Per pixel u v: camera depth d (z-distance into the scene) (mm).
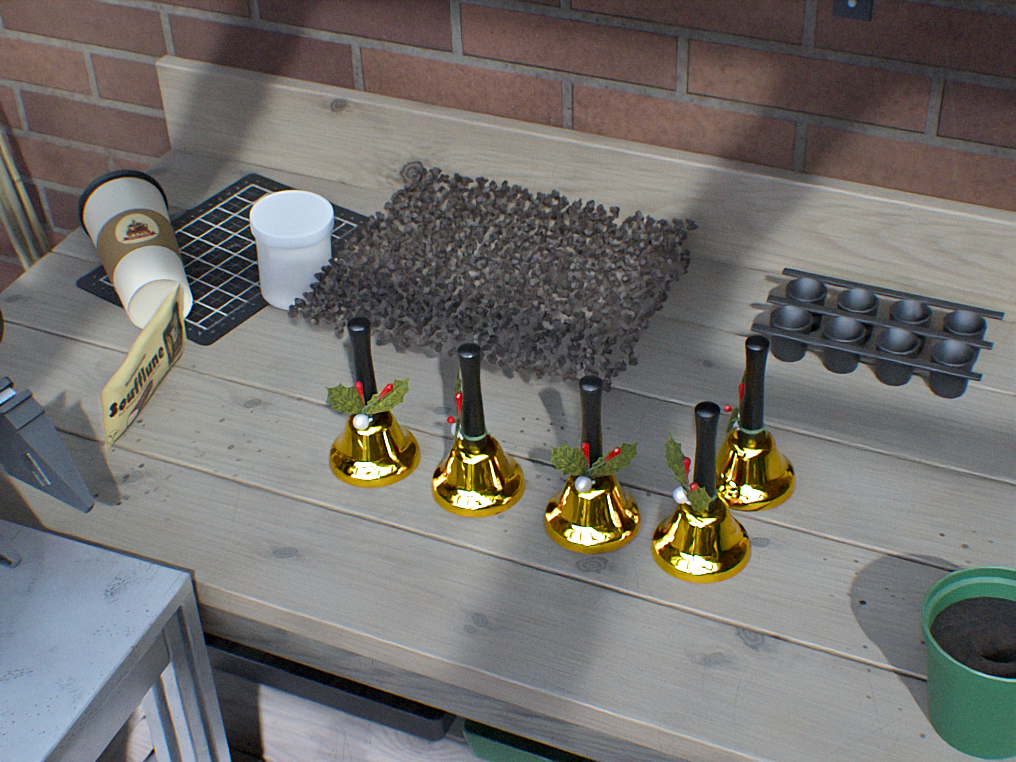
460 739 1778
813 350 1397
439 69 1541
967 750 1046
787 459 1266
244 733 1795
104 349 1438
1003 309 1407
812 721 1076
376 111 1571
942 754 1050
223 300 1486
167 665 1170
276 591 1192
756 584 1177
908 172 1396
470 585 1189
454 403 1357
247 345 1434
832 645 1128
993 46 1299
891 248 1418
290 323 1458
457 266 1416
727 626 1146
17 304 1500
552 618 1159
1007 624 1041
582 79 1480
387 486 1278
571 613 1162
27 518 1267
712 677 1110
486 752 1732
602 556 1207
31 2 1712
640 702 1095
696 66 1423
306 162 1647
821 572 1184
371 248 1437
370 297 1385
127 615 1138
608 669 1119
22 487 1296
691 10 1393
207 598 1211
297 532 1241
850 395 1344
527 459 1302
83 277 1525
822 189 1413
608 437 1314
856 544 1208
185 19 1637
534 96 1513
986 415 1316
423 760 1756
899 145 1385
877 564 1188
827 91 1384
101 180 1507
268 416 1354
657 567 1195
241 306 1477
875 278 1443
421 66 1548
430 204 1490
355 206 1610
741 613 1155
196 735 1230
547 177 1531
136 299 1425
